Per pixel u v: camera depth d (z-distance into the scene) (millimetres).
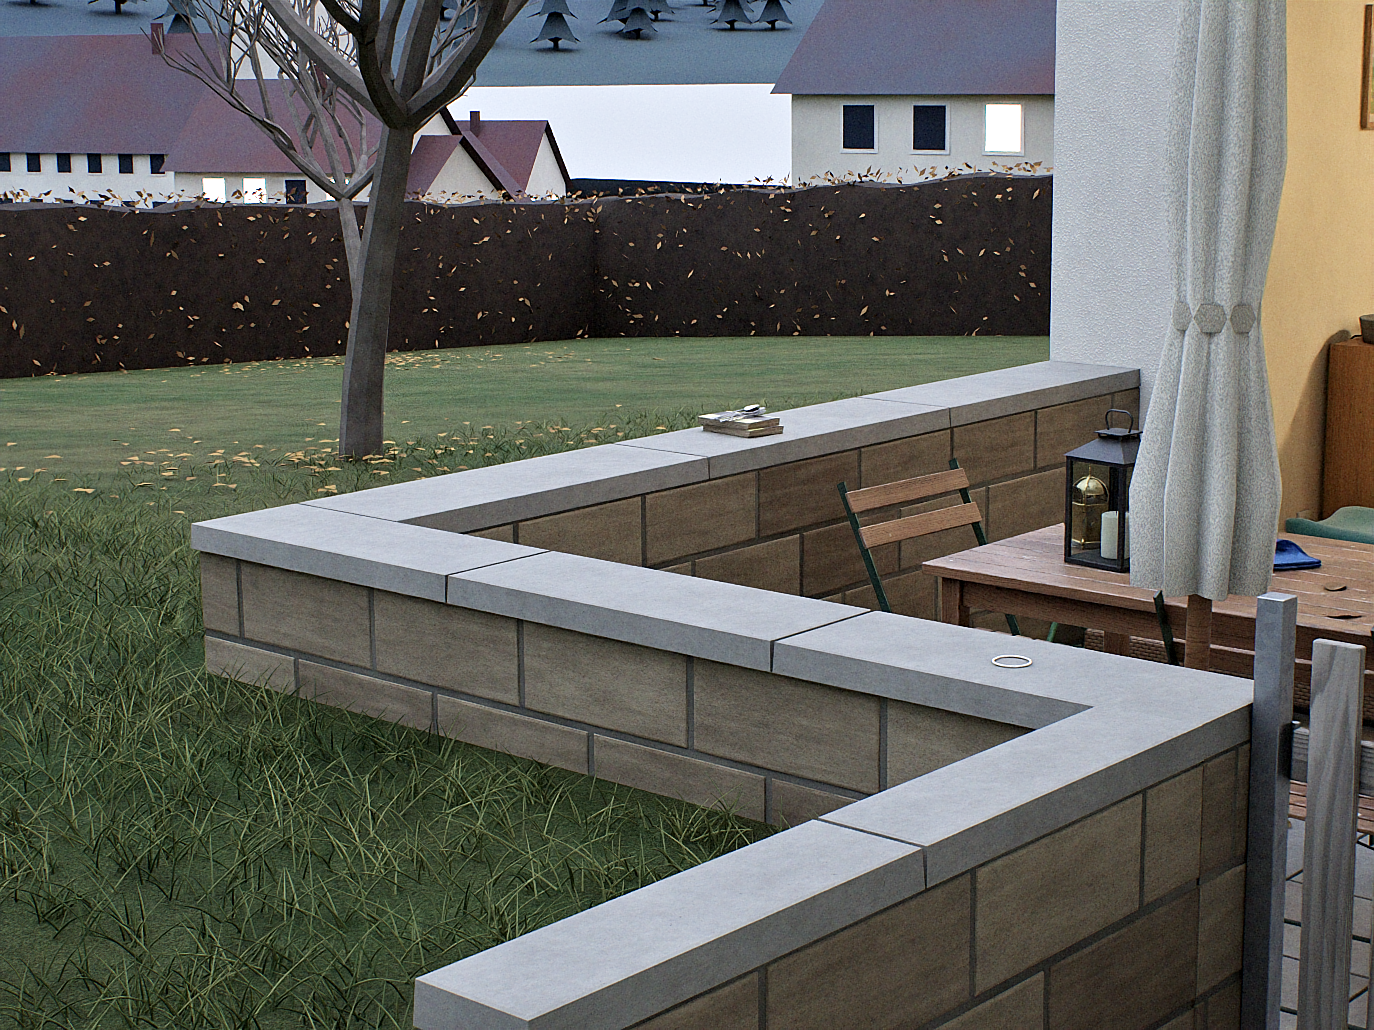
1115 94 6379
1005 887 2723
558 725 3875
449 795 3719
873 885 2522
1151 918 2999
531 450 10953
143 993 2963
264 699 4275
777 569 5342
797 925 2426
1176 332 3493
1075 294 6562
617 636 3719
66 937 3155
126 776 3801
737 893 2448
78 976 3020
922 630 3553
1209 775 3072
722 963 2338
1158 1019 3049
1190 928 3083
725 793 3642
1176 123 3434
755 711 3574
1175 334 3494
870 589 5624
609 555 4907
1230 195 3392
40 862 3452
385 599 4120
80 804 3719
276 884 3349
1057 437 6174
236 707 4267
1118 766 2892
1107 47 6373
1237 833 3155
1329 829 3082
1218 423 3454
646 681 3720
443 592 3984
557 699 3864
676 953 2288
